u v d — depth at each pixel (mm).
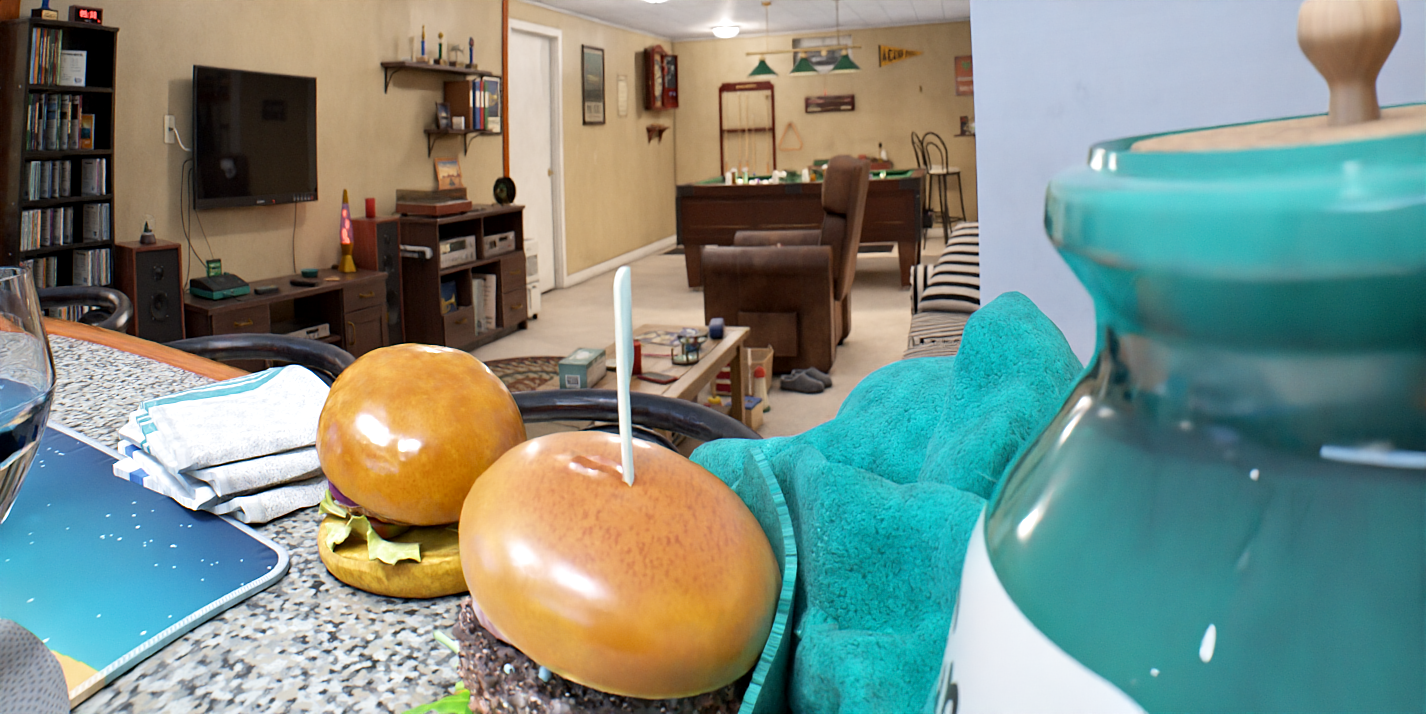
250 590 270
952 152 10030
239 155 3641
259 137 3806
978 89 938
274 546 307
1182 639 84
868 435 292
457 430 326
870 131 10281
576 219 7900
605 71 8809
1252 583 82
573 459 226
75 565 271
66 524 299
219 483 317
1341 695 68
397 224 4693
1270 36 717
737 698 210
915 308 3955
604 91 8705
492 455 332
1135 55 814
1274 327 91
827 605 219
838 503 226
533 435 2434
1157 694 82
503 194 5888
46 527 297
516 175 6972
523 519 200
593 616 181
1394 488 78
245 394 424
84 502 318
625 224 9085
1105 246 114
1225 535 90
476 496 214
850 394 331
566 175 7757
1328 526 80
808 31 10555
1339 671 70
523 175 7093
